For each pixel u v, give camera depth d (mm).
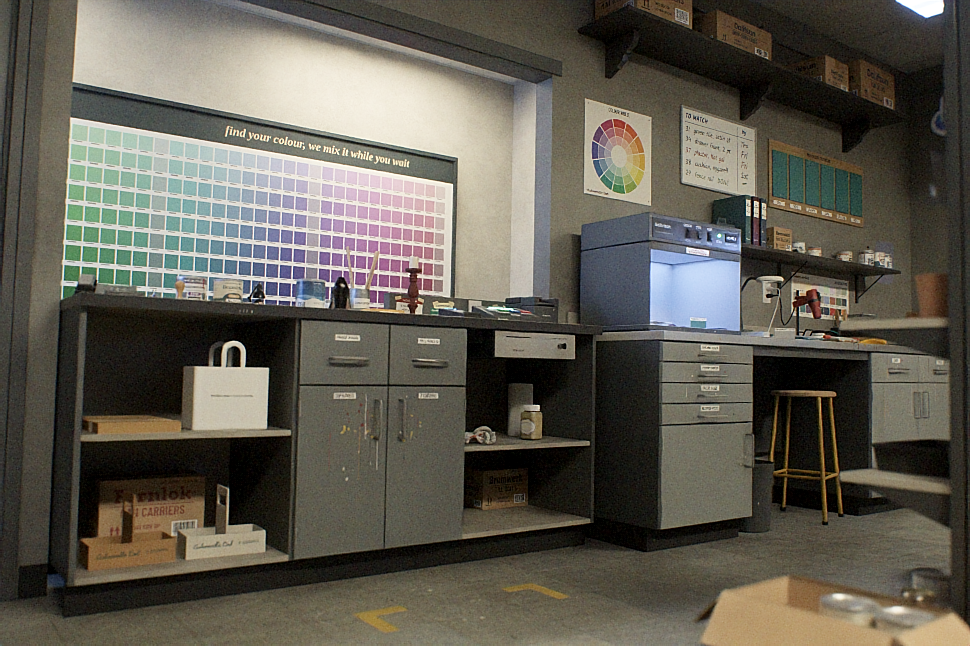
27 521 2474
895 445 2063
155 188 4625
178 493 2787
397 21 3301
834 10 4816
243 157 4934
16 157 2489
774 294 4737
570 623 2358
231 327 3149
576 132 3870
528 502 3733
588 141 3907
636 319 3448
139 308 2359
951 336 1720
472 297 5922
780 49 4871
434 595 2623
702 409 3431
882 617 1465
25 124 2501
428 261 5679
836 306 5112
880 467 1979
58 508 2433
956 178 1728
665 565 3094
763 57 4231
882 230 5482
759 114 4721
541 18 3769
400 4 3326
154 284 4603
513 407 3629
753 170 4651
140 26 4634
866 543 3555
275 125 5045
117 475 2783
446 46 3459
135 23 4619
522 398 3621
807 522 4048
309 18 3201
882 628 1456
